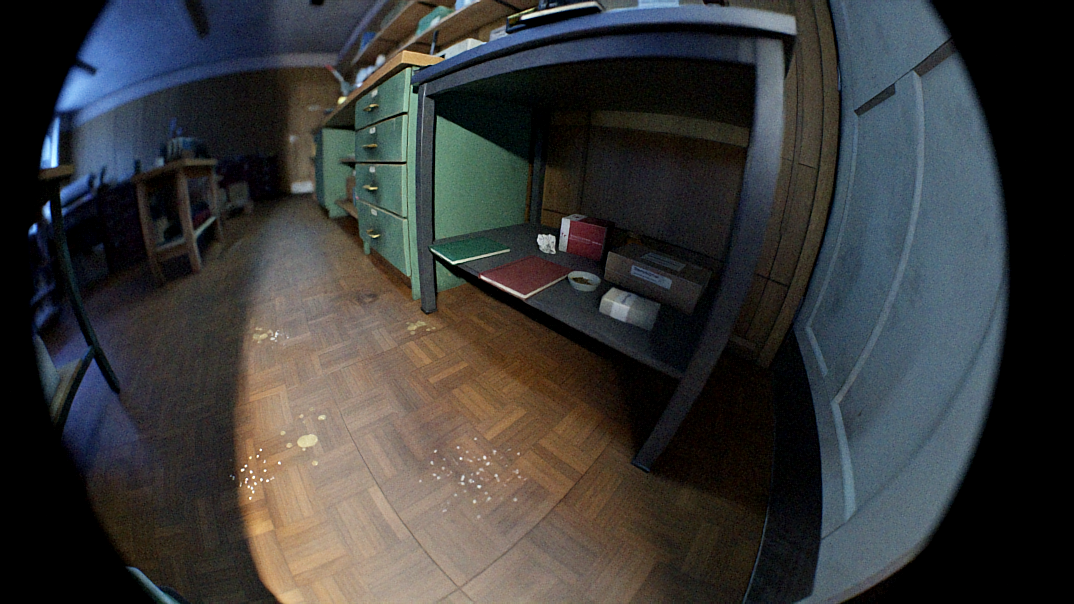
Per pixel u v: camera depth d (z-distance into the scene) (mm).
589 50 354
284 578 144
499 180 1177
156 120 1386
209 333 609
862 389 194
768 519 254
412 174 881
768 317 717
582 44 358
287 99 3417
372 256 1442
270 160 3369
